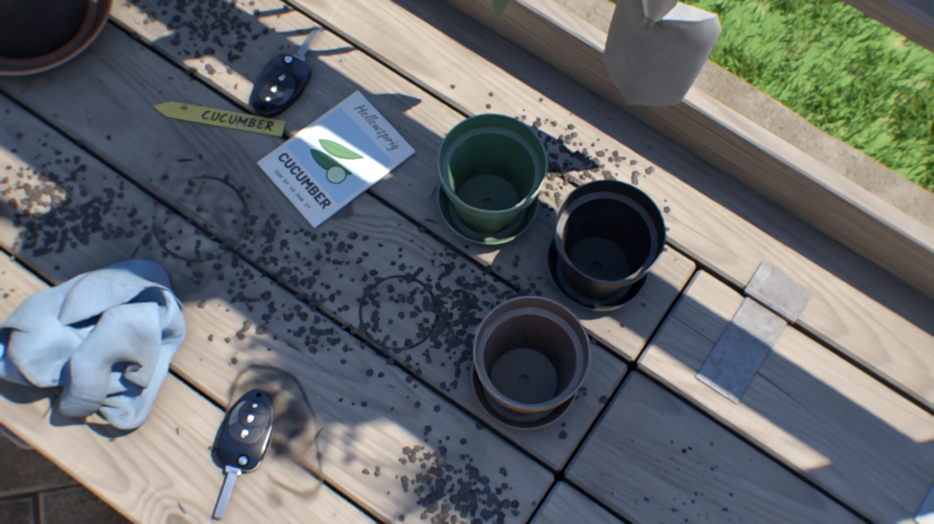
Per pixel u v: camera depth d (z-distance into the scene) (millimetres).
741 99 1155
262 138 1035
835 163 1132
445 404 950
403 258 997
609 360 971
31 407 934
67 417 933
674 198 1030
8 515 1702
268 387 948
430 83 1064
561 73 1074
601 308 970
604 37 1008
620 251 1001
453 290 988
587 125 1054
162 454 925
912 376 977
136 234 995
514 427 927
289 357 960
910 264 979
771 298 997
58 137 1026
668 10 816
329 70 1064
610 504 927
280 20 1082
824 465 945
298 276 987
